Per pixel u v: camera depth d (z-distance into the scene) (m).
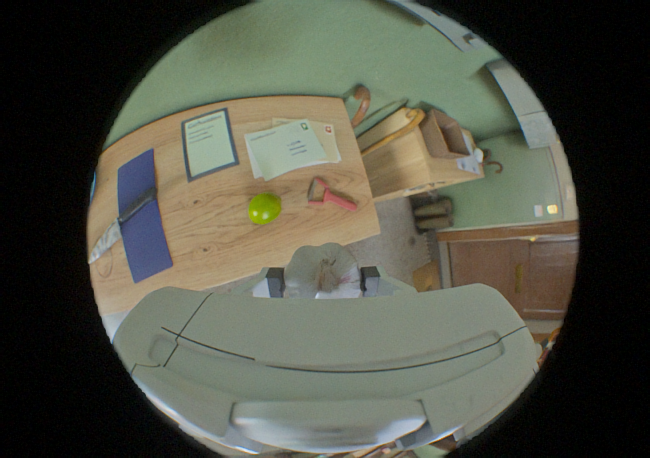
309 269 0.116
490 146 1.142
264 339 0.064
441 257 1.940
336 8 0.159
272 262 0.407
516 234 1.120
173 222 0.311
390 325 0.072
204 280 0.338
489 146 1.150
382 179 0.847
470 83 0.412
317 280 0.108
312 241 0.451
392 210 1.620
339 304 0.085
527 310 1.145
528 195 0.950
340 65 0.359
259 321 0.072
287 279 0.120
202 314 0.070
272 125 0.413
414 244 1.729
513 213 1.122
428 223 1.627
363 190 0.523
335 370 0.055
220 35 0.150
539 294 1.018
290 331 0.069
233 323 0.069
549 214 0.784
